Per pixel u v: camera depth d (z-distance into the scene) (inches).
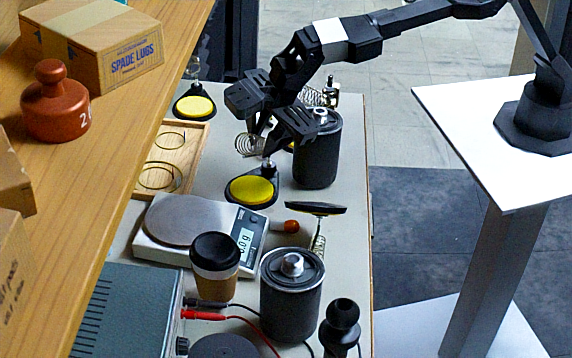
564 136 47.09
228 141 46.45
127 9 27.20
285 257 28.61
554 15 87.45
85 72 24.41
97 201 18.70
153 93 24.94
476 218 86.62
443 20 151.22
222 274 29.92
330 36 37.27
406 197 91.19
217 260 29.71
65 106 21.16
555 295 71.12
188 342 26.76
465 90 54.79
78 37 24.54
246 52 92.34
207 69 77.38
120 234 36.26
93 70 24.04
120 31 25.30
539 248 79.97
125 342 24.55
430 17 39.42
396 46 137.48
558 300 70.20
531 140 47.08
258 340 29.62
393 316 68.89
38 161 20.16
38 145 20.99
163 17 31.47
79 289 15.16
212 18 79.30
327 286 33.64
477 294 55.20
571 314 67.55
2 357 12.18
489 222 53.85
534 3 103.87
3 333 12.52
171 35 29.72
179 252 33.61
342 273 34.66
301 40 37.31
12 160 17.90
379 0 160.40
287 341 29.05
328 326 26.17
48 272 15.54
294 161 41.72
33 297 14.55
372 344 29.60
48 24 25.34
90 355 23.47
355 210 40.03
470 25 149.34
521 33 110.05
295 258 28.92
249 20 90.46
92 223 17.73
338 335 25.63
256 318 31.09
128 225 37.11
